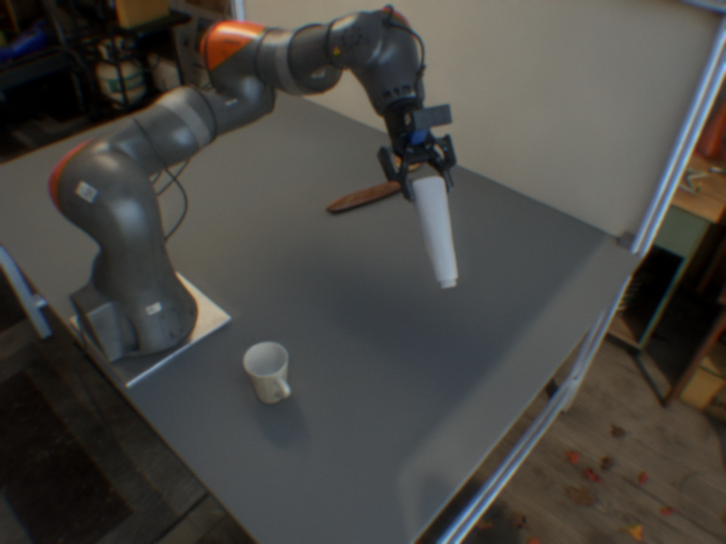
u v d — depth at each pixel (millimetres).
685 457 1911
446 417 1115
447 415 1118
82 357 2205
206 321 1285
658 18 1227
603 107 1431
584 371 1870
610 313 1677
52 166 1842
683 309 2502
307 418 1106
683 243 1829
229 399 1136
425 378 1190
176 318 1216
